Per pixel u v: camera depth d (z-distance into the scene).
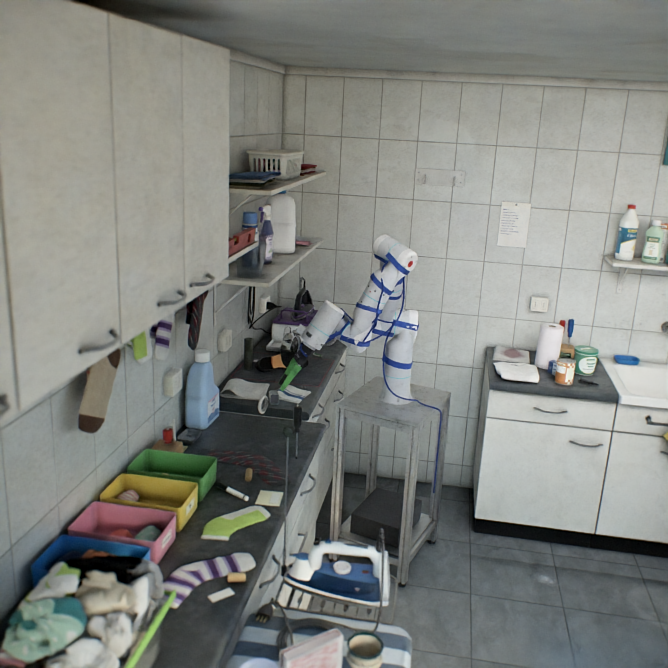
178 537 2.021
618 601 3.257
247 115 3.184
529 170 3.663
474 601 3.205
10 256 1.068
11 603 1.702
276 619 1.795
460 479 4.193
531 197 3.698
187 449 2.544
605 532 3.549
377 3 1.526
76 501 1.970
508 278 3.830
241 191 2.723
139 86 1.435
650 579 3.429
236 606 1.752
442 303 3.927
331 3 1.559
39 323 1.161
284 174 3.122
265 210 3.088
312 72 3.699
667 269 3.472
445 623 3.055
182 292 1.724
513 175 3.683
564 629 3.057
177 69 1.613
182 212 1.722
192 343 2.531
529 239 3.757
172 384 2.506
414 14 1.657
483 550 3.591
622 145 3.559
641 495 3.466
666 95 3.466
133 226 1.467
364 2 1.521
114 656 1.317
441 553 3.548
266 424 2.781
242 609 1.758
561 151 3.614
